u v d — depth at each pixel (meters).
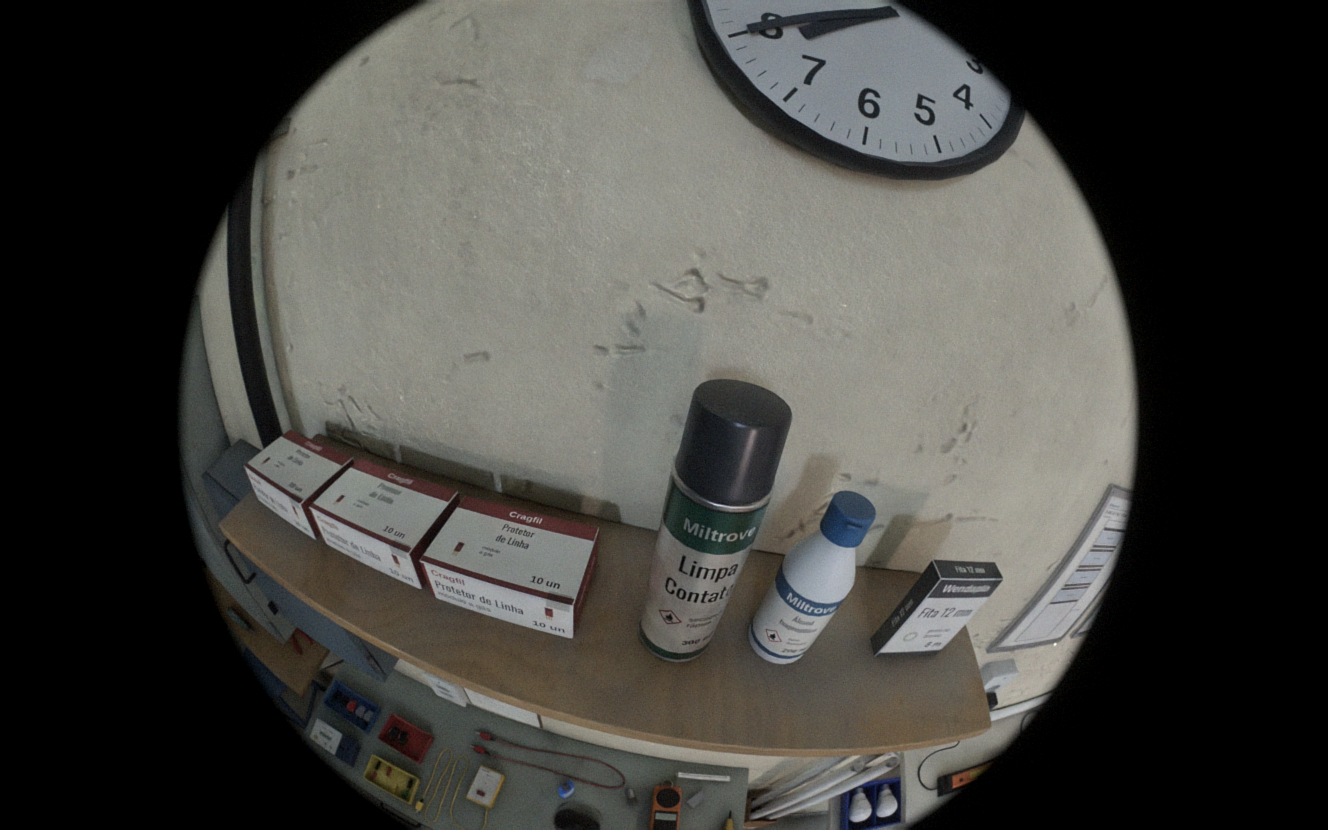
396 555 0.277
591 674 0.264
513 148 0.255
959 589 0.246
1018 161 0.190
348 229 0.299
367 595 0.273
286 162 0.264
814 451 0.336
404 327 0.340
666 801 0.645
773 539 0.388
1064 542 0.337
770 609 0.276
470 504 0.330
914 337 0.276
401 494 0.322
